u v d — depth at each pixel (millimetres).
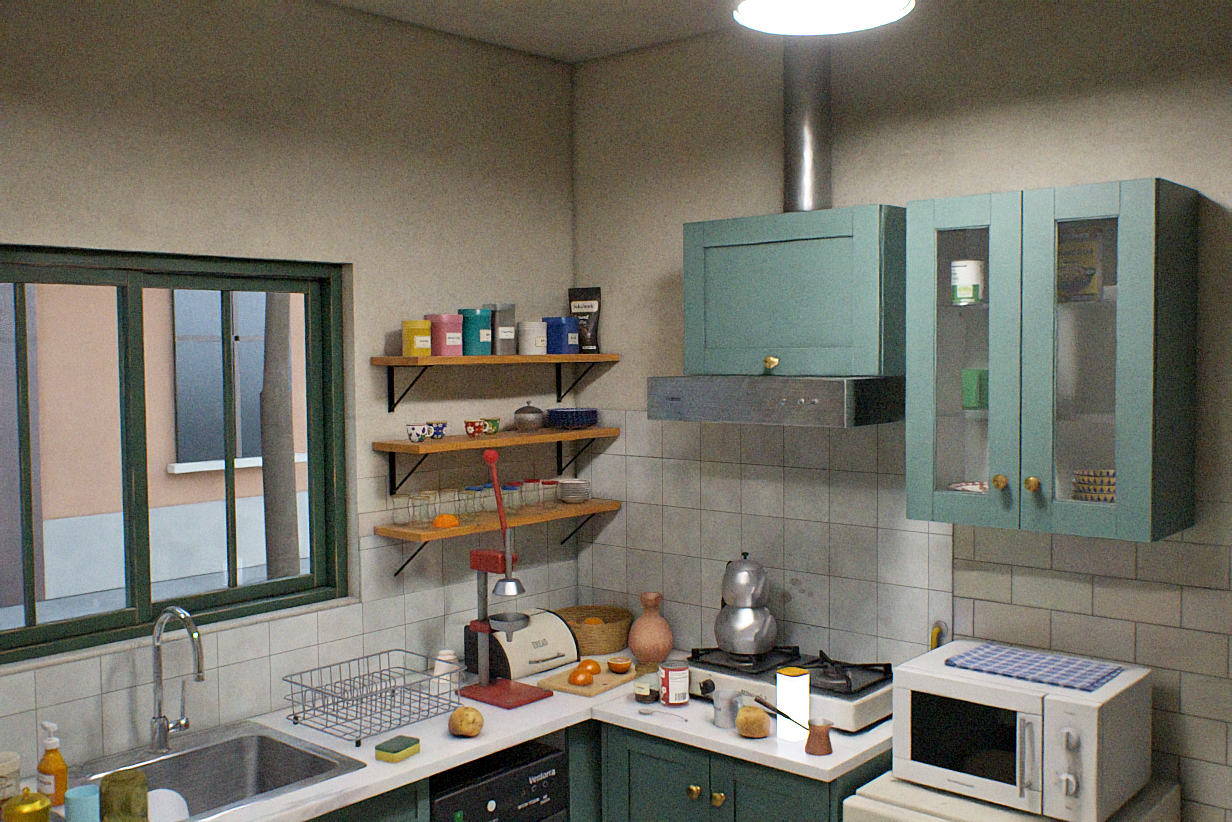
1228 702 2638
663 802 3008
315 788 2536
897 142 3120
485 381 3631
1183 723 2704
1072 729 2411
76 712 2690
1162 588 2722
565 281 3889
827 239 2940
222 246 2949
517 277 3723
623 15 3320
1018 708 2493
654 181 3675
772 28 2390
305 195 3127
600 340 3853
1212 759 2665
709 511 3574
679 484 3647
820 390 2778
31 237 2598
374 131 3291
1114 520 2487
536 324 3591
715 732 2882
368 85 3272
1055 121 2842
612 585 3850
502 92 3655
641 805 3058
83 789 2280
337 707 2910
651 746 3016
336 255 3206
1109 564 2800
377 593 3327
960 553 3050
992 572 2995
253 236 3014
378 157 3304
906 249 2779
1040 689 2499
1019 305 2604
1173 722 2718
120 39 2738
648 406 3131
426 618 3465
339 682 3006
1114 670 2609
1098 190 2480
